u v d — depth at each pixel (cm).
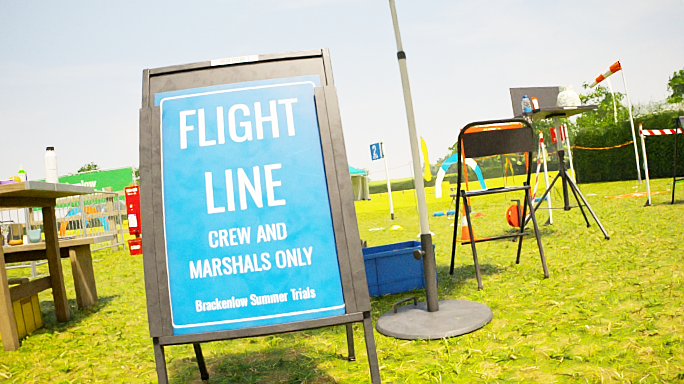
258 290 91.7
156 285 88.5
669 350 92.1
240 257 93.2
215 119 100.9
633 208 396.2
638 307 129.2
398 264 214.4
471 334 139.3
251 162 99.1
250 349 151.9
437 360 121.9
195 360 143.2
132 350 157.3
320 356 138.3
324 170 100.5
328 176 99.0
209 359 143.6
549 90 331.5
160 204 93.1
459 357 121.3
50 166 204.8
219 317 89.2
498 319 149.8
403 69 161.7
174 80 103.0
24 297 181.1
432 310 159.7
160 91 101.9
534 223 204.5
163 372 85.3
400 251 214.1
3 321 155.6
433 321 150.1
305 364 132.3
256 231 95.1
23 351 155.4
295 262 94.2
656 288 144.2
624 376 86.9
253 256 93.5
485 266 244.7
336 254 95.6
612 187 806.4
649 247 216.2
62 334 183.8
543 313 141.1
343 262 94.4
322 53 108.6
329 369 126.0
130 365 136.2
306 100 104.7
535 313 148.4
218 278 91.4
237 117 101.6
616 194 613.9
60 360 144.8
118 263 519.9
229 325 89.0
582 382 89.9
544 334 126.2
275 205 97.1
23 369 133.0
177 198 95.0
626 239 246.0
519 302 163.0
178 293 89.5
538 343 117.8
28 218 436.7
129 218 652.9
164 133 98.7
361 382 113.8
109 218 763.5
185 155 97.8
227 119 101.2
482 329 142.3
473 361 116.5
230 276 91.8
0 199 162.9
